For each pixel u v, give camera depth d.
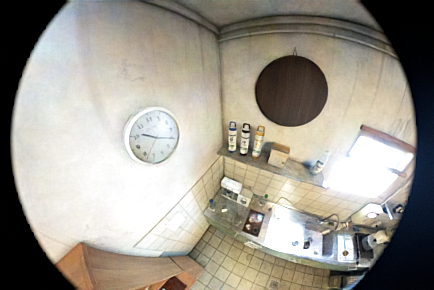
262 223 0.896
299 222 0.785
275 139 0.731
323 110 0.431
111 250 0.223
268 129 0.729
